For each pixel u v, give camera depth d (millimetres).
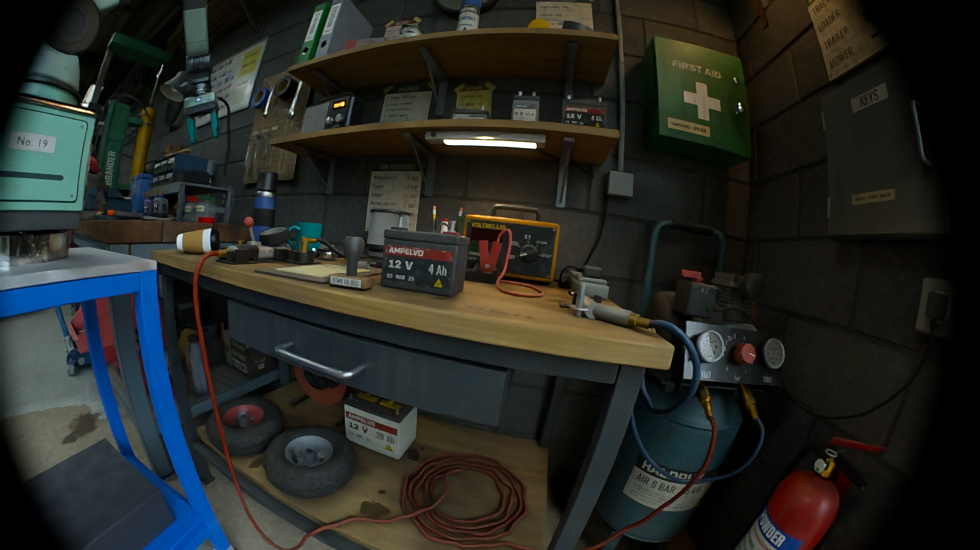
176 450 341
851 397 262
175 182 817
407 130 741
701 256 781
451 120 690
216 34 1185
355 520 528
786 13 334
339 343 383
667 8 678
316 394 941
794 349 468
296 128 1079
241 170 1226
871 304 250
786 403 453
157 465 544
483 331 310
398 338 360
